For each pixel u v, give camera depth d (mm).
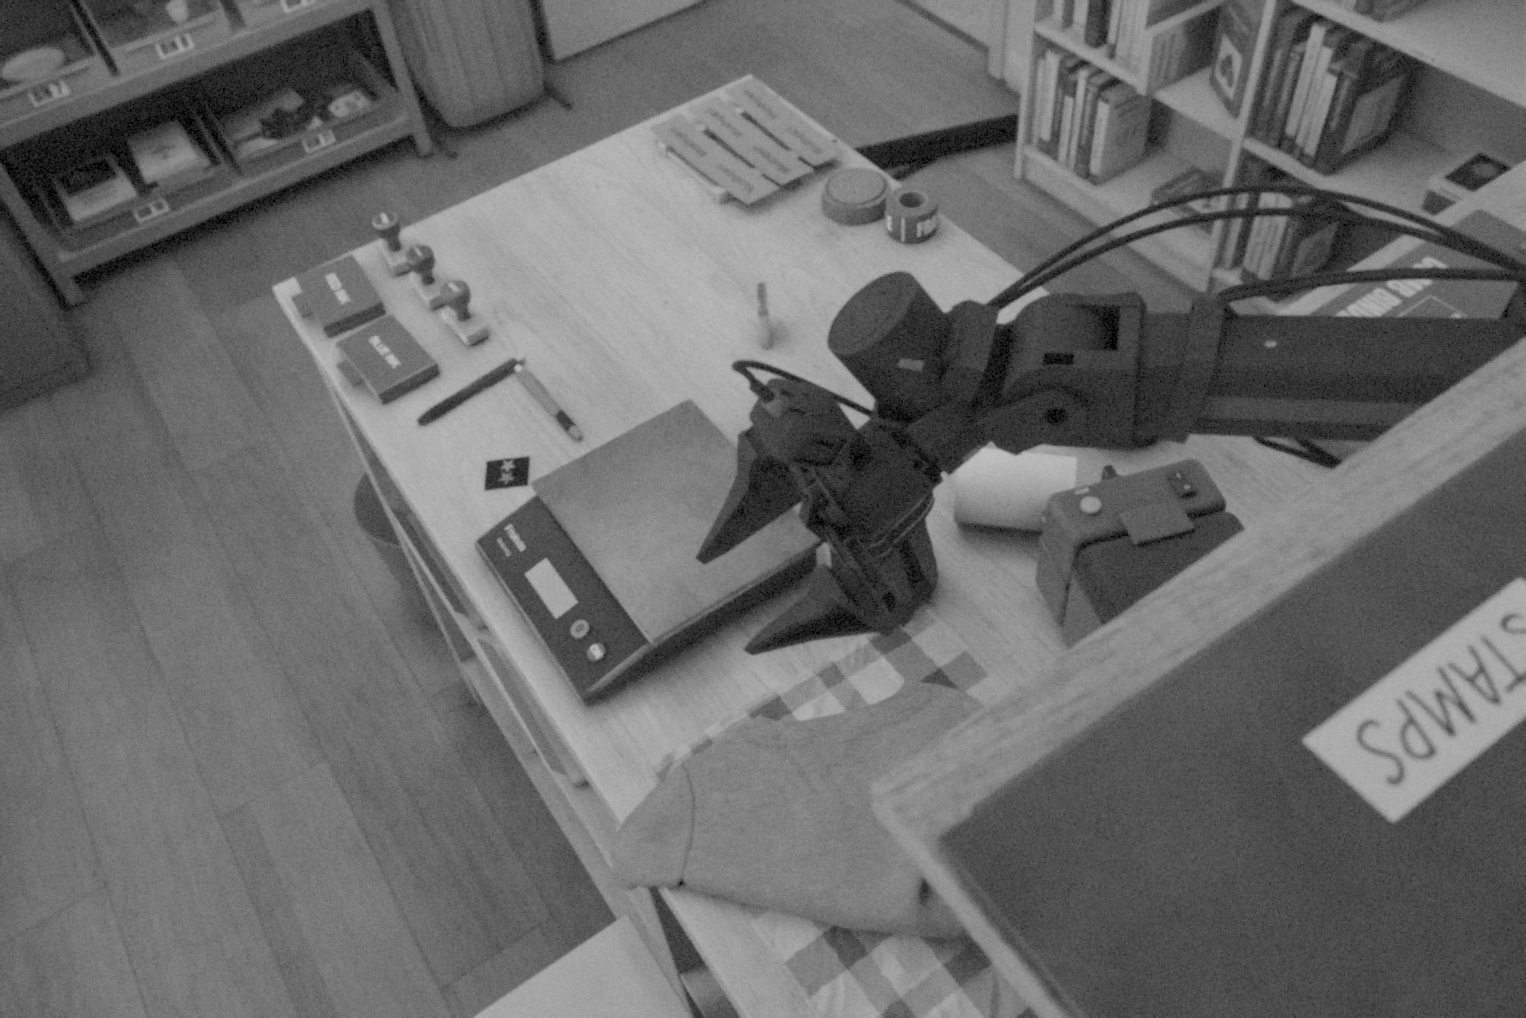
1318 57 2155
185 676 2247
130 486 2575
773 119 1606
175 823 2054
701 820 990
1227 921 372
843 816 978
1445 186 2108
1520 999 351
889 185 1481
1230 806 396
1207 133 2739
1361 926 368
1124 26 2487
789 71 3393
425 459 1285
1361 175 2247
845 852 947
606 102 3373
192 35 2784
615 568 1108
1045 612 1094
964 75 3304
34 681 2269
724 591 1080
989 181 2993
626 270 1457
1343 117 2162
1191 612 465
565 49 3513
